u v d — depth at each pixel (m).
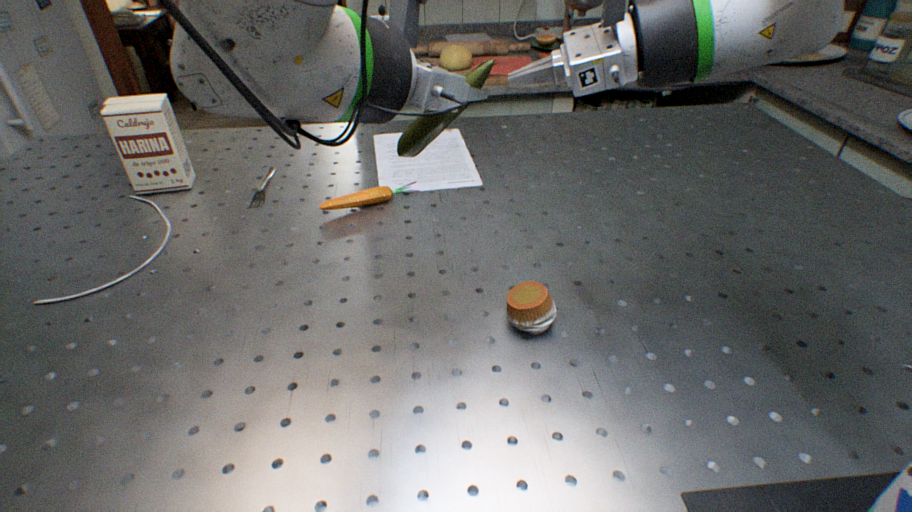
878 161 1.286
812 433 0.572
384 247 0.868
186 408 0.607
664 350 0.673
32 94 1.621
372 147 1.194
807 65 1.704
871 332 0.696
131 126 0.939
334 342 0.691
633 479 0.530
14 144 1.529
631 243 0.870
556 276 0.800
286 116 0.437
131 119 0.933
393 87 0.479
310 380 0.639
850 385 0.625
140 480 0.536
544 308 0.671
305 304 0.760
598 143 1.198
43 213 0.969
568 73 0.549
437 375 0.643
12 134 1.524
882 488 0.484
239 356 0.672
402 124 1.314
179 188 1.028
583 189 1.022
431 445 0.564
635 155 1.144
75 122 1.825
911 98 1.443
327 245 0.875
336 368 0.654
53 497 0.523
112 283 0.792
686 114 1.336
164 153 0.980
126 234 0.909
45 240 0.896
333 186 1.044
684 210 0.954
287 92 0.408
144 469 0.546
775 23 0.494
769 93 1.631
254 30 0.360
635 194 1.004
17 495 0.531
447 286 0.783
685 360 0.659
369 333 0.704
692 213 0.945
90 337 0.704
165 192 1.030
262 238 0.894
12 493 0.527
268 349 0.682
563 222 0.925
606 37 0.562
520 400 0.611
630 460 0.547
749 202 0.974
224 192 1.028
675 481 0.528
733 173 1.069
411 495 0.518
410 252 0.856
